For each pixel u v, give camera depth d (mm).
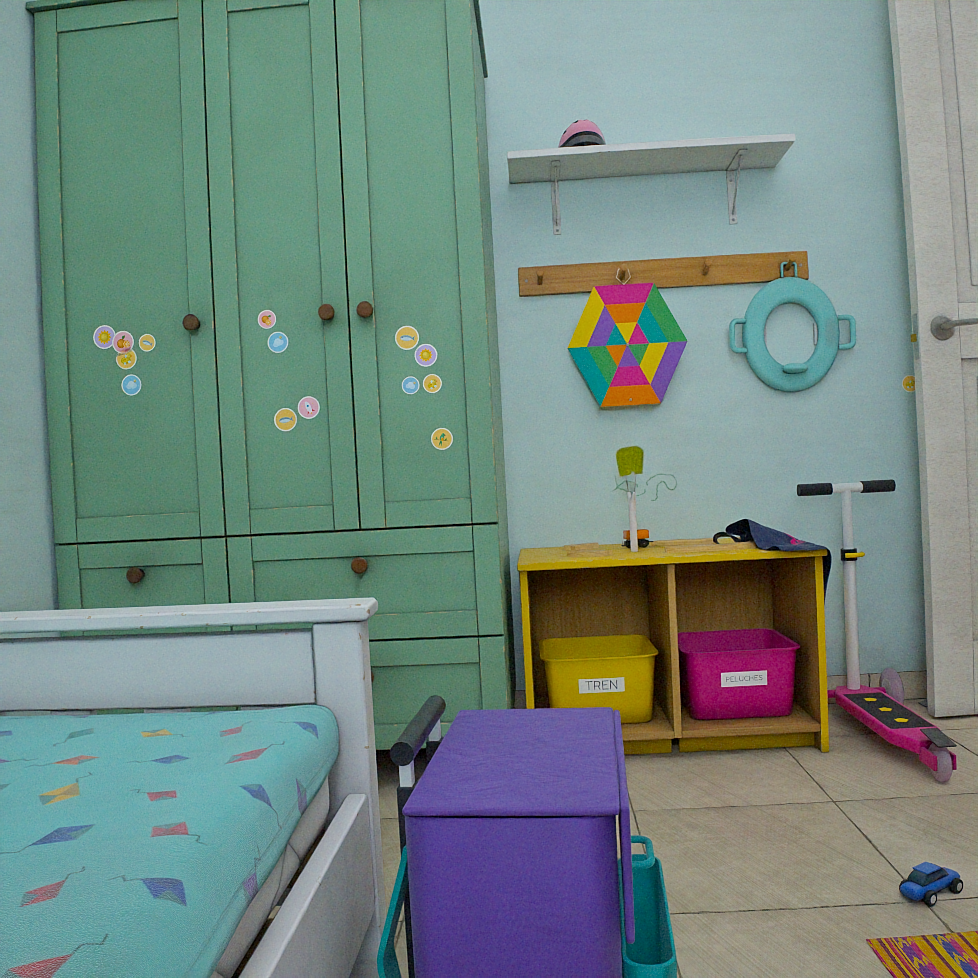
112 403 1821
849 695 2092
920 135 2047
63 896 518
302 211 1790
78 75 1813
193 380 1803
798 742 1952
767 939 1153
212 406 1802
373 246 1783
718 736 1915
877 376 2263
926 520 2074
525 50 2299
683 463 2296
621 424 2304
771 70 2263
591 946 698
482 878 707
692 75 2276
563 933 700
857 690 2133
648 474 2302
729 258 2262
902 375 2259
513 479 2323
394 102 1775
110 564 1821
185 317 1767
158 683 989
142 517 1815
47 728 918
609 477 2308
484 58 2180
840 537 2276
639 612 2289
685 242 2285
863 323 2263
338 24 1772
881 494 2268
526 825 702
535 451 2318
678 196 2284
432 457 1784
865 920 1181
